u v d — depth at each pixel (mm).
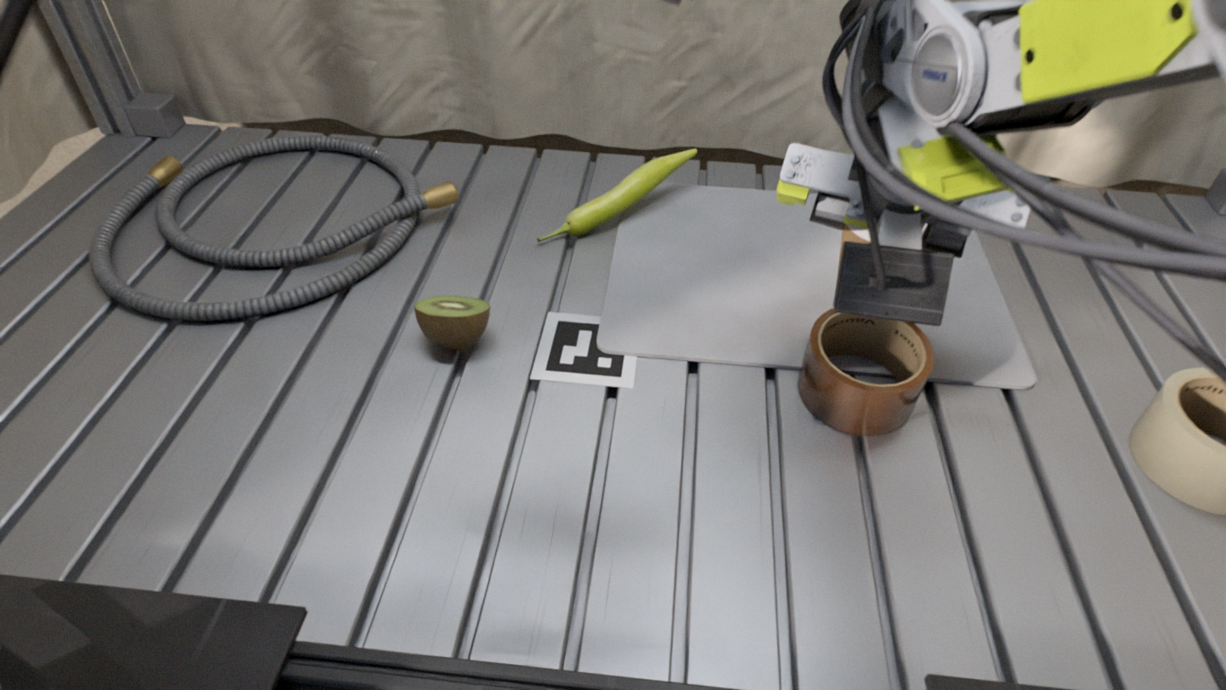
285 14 809
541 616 447
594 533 503
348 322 632
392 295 659
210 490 506
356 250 706
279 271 680
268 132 867
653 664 428
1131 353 628
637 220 746
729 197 781
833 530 496
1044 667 432
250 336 617
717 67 799
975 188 385
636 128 841
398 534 499
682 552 494
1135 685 426
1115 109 770
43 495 500
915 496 517
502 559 474
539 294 665
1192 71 262
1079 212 279
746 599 458
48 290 655
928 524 501
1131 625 452
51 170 1038
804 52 770
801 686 421
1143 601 464
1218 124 784
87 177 786
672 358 608
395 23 787
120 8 812
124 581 457
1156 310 303
